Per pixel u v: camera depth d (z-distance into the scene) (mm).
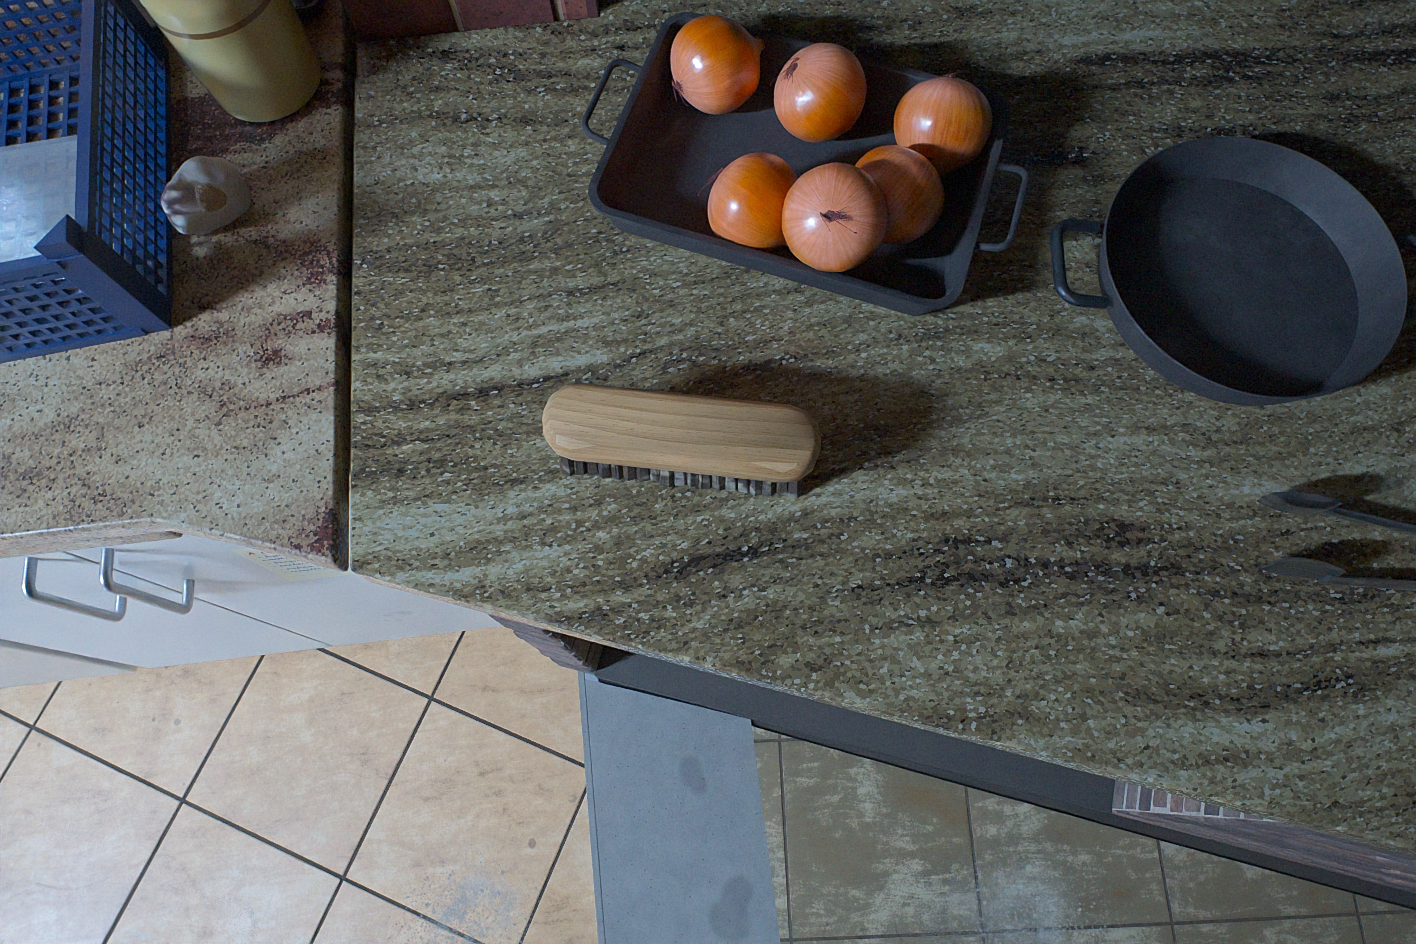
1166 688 640
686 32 741
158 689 1523
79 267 642
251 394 718
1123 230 758
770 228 698
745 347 729
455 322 738
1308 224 759
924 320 736
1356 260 739
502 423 709
